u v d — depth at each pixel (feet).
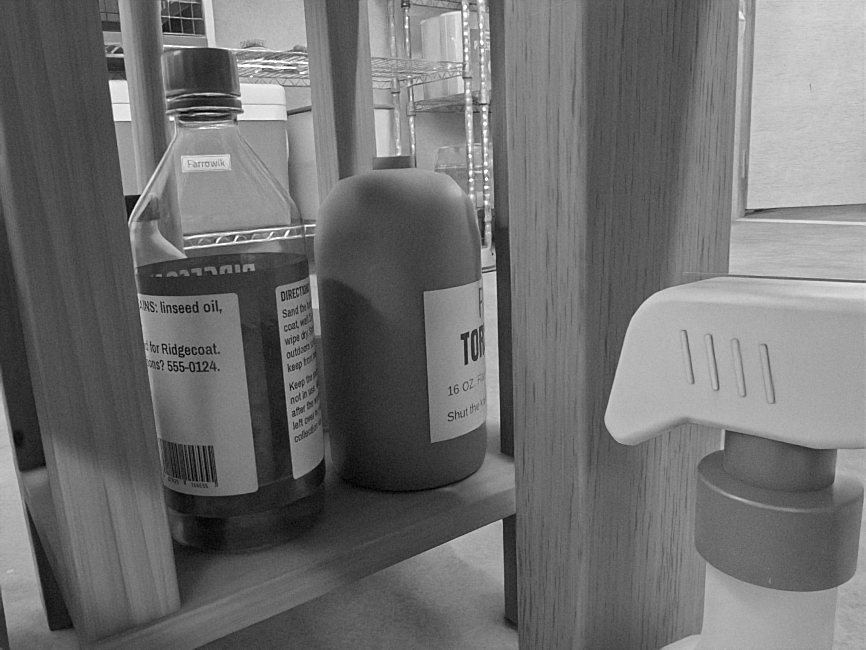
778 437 0.457
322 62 1.810
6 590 1.758
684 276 0.885
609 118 0.762
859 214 10.765
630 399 0.550
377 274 1.218
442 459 1.303
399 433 1.278
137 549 0.938
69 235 0.834
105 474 0.899
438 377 1.268
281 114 6.375
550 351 0.837
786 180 10.522
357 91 1.835
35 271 0.819
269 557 1.112
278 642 1.518
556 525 0.879
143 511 0.935
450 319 1.260
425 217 1.215
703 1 0.828
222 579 1.057
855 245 7.315
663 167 0.829
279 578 1.055
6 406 1.473
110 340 0.879
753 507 0.463
